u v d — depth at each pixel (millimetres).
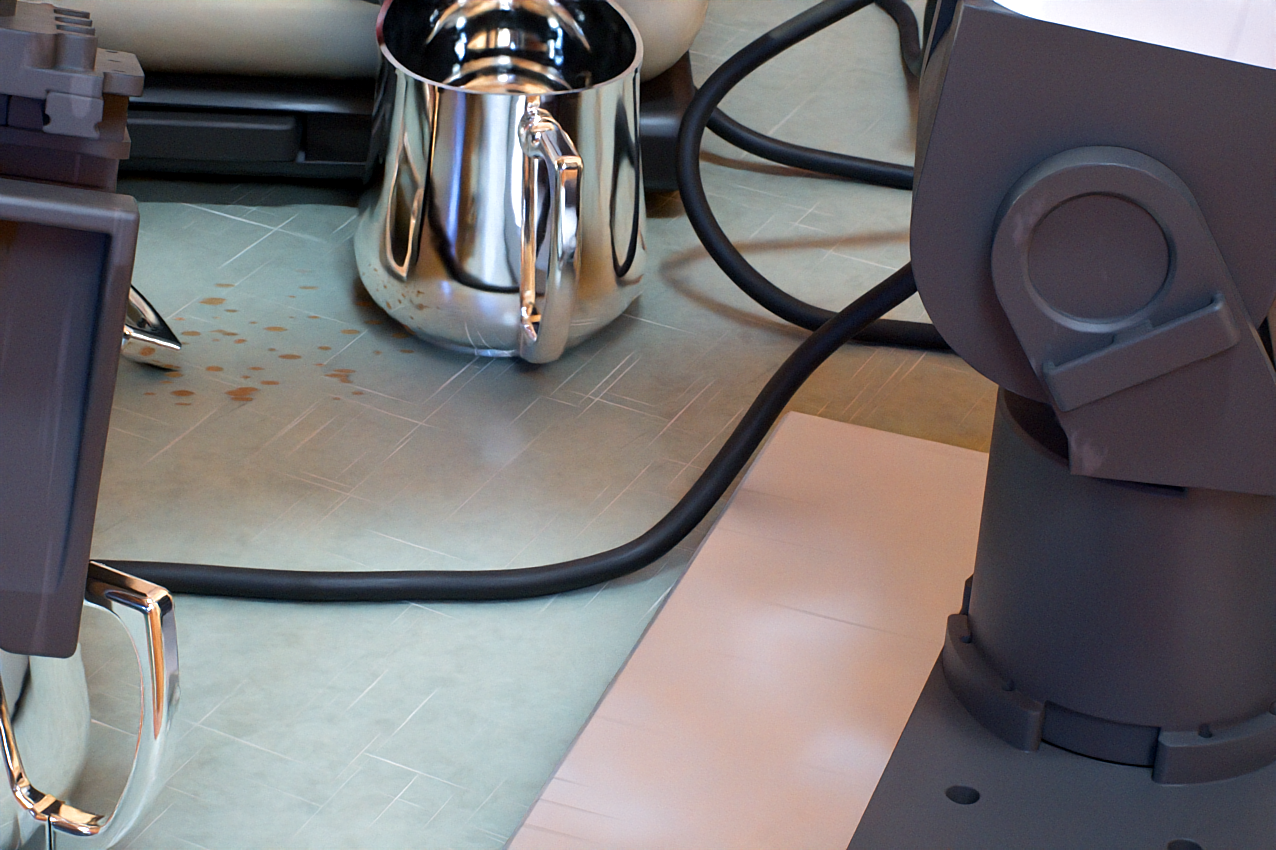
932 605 610
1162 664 533
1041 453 528
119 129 518
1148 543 522
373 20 763
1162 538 521
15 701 518
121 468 666
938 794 535
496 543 648
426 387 708
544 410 702
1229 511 519
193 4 759
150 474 665
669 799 546
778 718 571
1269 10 473
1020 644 546
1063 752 549
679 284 765
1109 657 535
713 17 932
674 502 668
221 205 790
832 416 707
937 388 723
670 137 783
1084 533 527
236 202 792
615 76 734
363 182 724
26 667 519
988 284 501
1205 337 487
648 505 666
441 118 692
